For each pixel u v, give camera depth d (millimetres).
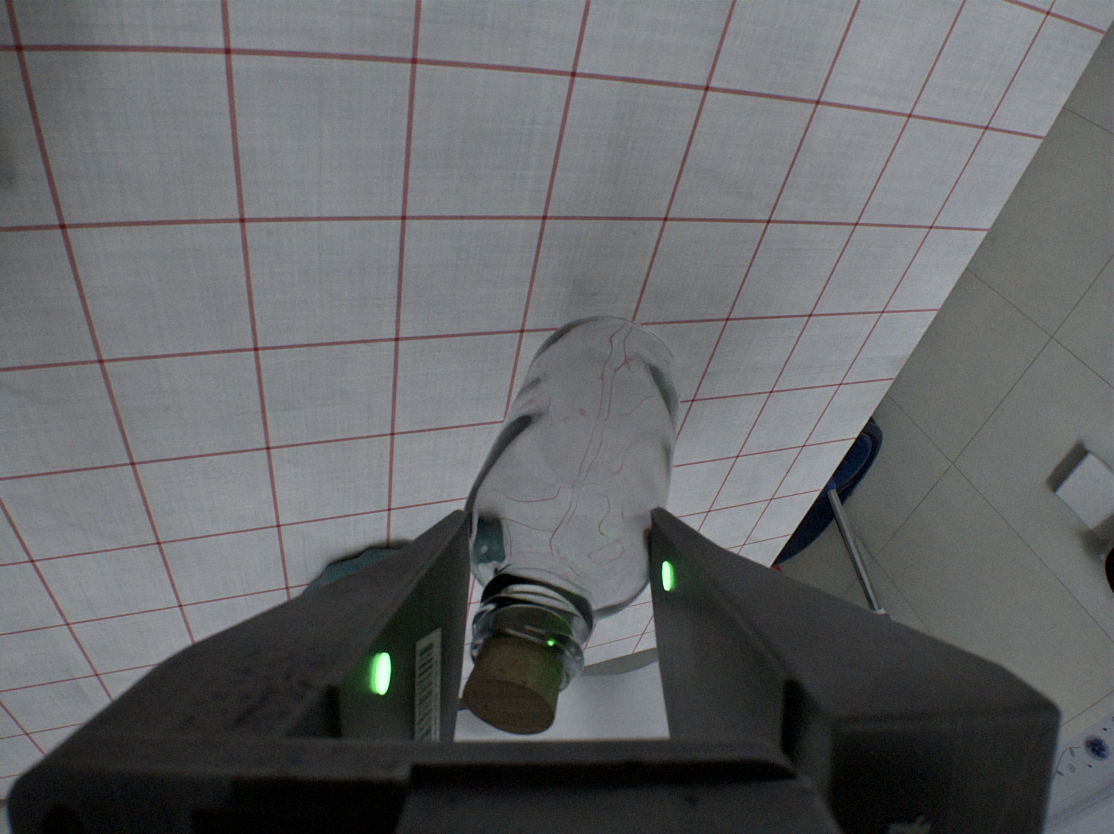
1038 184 1060
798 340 345
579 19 199
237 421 258
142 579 299
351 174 209
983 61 260
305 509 305
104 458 248
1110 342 986
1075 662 1075
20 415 223
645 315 296
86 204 186
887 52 243
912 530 1371
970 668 61
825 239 301
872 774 54
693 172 252
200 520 287
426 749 51
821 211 288
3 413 220
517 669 103
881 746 53
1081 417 1039
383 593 84
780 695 62
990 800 54
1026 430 1128
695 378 337
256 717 55
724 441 385
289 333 240
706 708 88
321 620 76
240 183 198
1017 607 1169
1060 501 1083
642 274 279
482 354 279
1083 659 1062
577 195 242
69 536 267
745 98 237
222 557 308
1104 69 937
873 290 338
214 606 330
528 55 202
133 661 338
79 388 224
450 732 108
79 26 156
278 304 231
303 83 185
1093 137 969
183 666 64
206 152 189
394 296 245
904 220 310
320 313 239
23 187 176
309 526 314
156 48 166
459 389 288
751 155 256
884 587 1451
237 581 323
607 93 219
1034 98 284
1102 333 996
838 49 236
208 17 166
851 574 1537
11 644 298
